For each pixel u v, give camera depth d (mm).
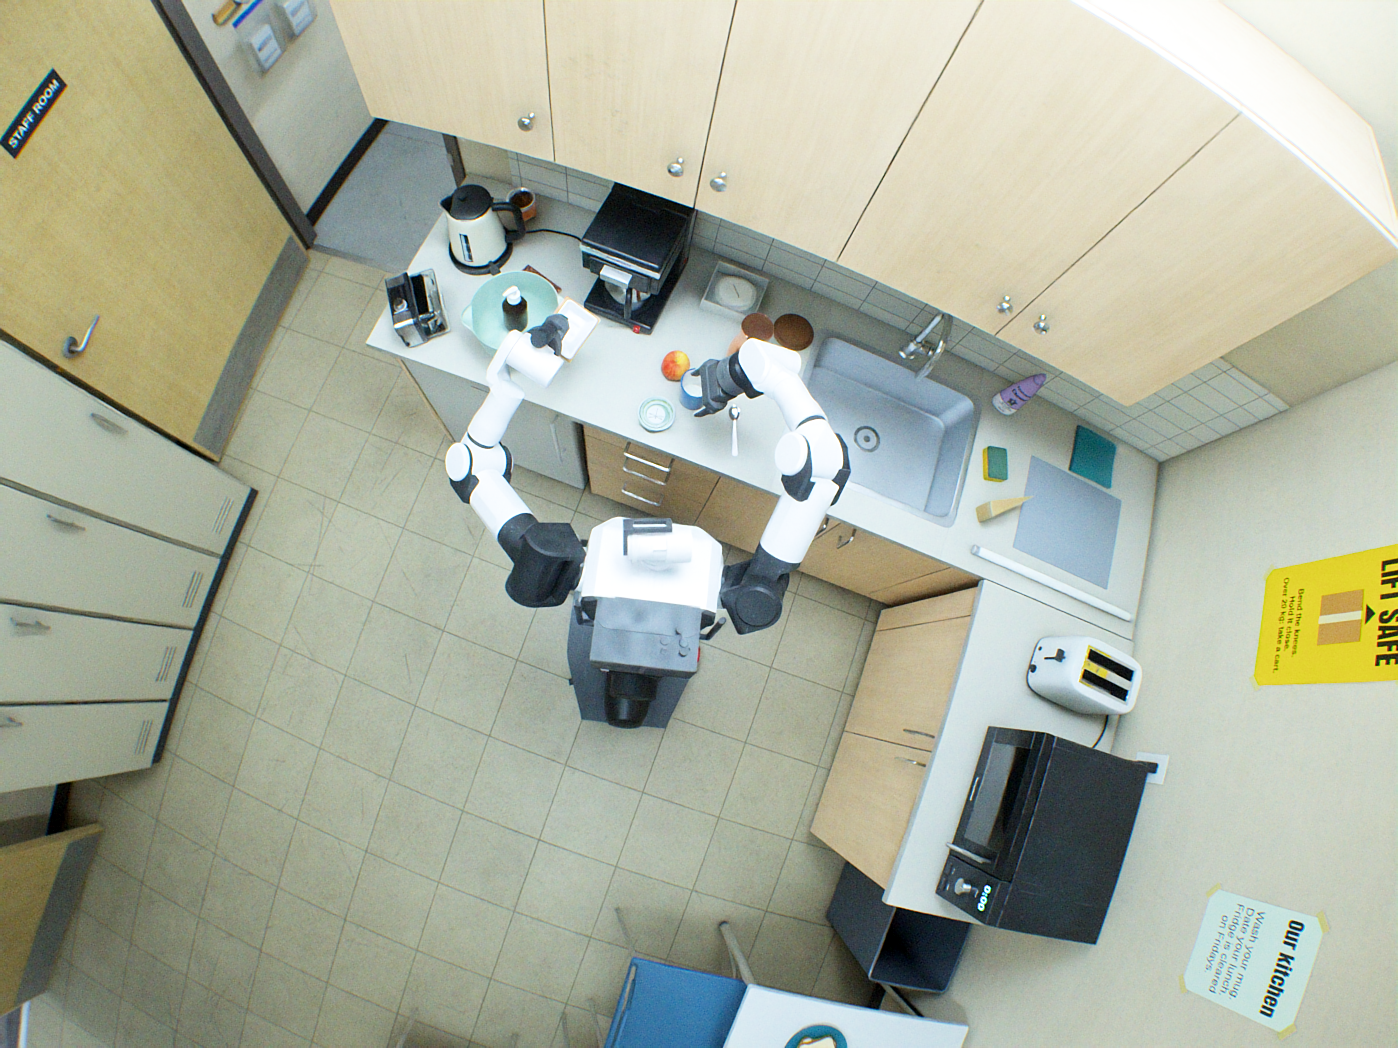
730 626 2576
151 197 1529
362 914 2179
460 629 2428
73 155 1171
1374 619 1022
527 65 962
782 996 1676
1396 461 1048
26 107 957
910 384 1907
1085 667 1563
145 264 1619
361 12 887
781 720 2541
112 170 1330
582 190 1712
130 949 1963
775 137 985
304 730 2270
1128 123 705
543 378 1256
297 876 2164
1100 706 1571
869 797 2009
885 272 1222
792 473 1199
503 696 2410
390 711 2336
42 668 1385
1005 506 1721
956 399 1890
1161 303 985
